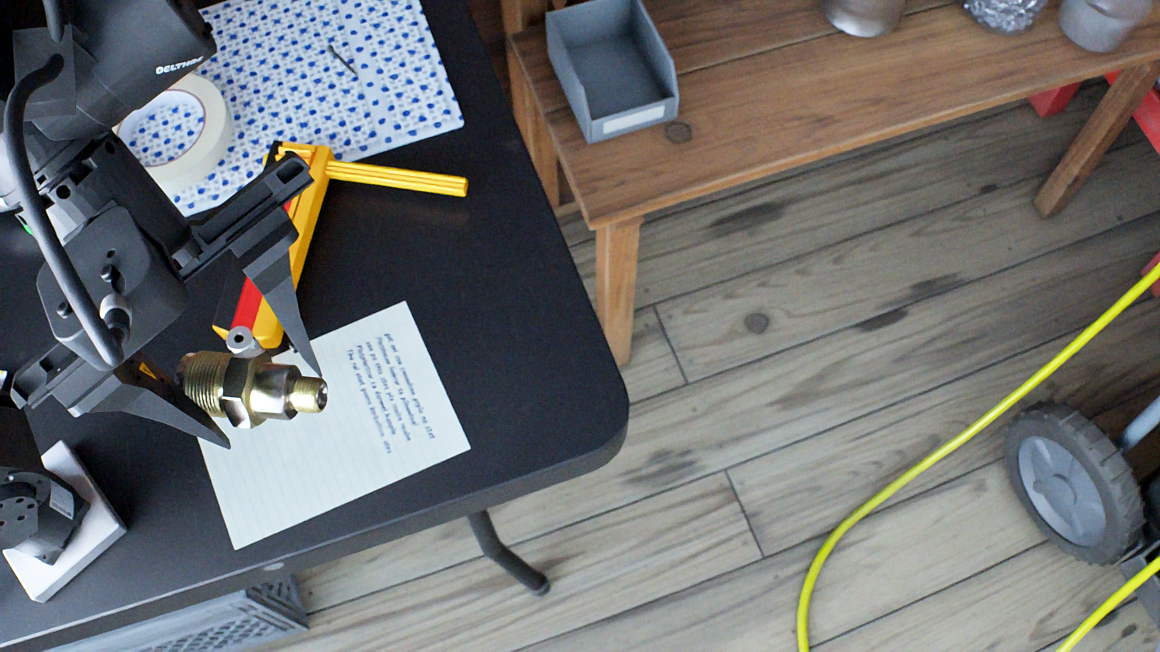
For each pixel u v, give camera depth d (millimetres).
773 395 1492
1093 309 1559
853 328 1541
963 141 1700
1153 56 1170
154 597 634
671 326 1541
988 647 1326
